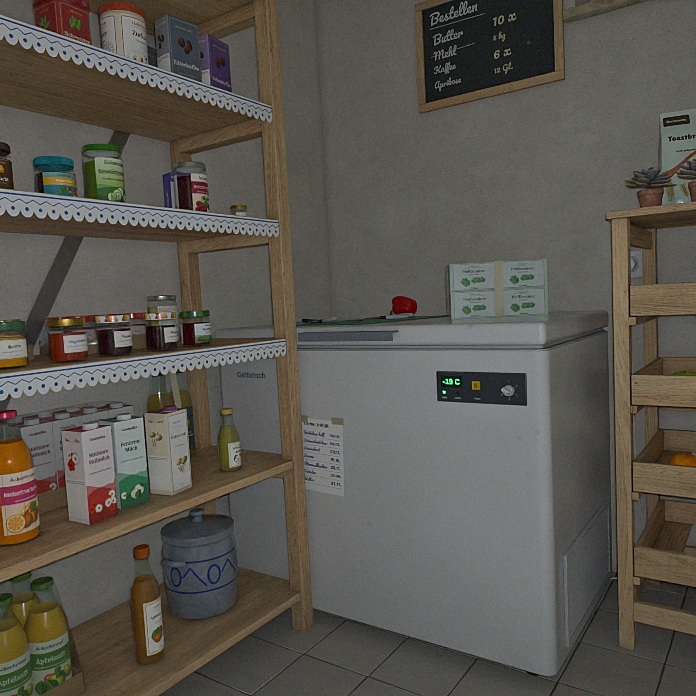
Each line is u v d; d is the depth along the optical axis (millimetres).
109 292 1744
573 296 2063
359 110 2450
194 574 1630
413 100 2318
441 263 2317
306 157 2468
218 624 1623
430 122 2288
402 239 2399
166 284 1906
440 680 1536
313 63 2504
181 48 1520
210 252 2053
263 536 1939
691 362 1849
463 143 2225
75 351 1257
